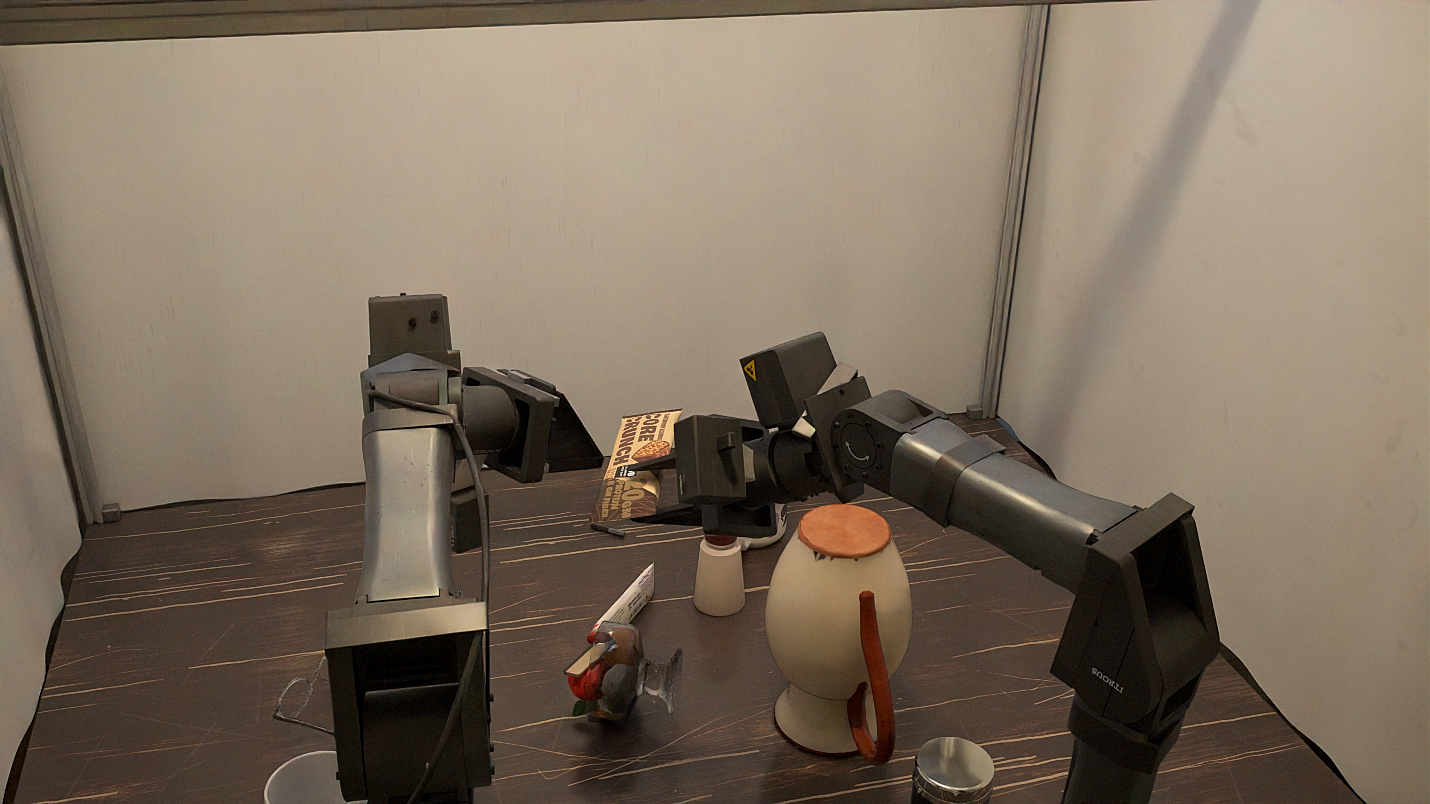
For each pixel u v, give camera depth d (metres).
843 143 1.791
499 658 1.498
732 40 1.684
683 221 1.775
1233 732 1.408
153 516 1.747
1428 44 1.147
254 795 1.306
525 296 1.769
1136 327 1.643
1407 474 1.229
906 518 1.771
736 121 1.735
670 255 1.790
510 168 1.685
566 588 1.619
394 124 1.619
